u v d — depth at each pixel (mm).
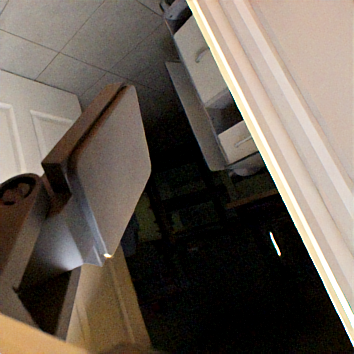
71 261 65
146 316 4177
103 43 1599
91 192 63
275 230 4953
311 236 171
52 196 64
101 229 68
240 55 200
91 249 69
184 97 1368
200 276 5361
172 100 2342
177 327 4472
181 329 4509
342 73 158
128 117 77
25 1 1268
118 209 75
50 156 61
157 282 4423
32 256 63
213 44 224
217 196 3076
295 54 175
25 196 59
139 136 84
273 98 185
